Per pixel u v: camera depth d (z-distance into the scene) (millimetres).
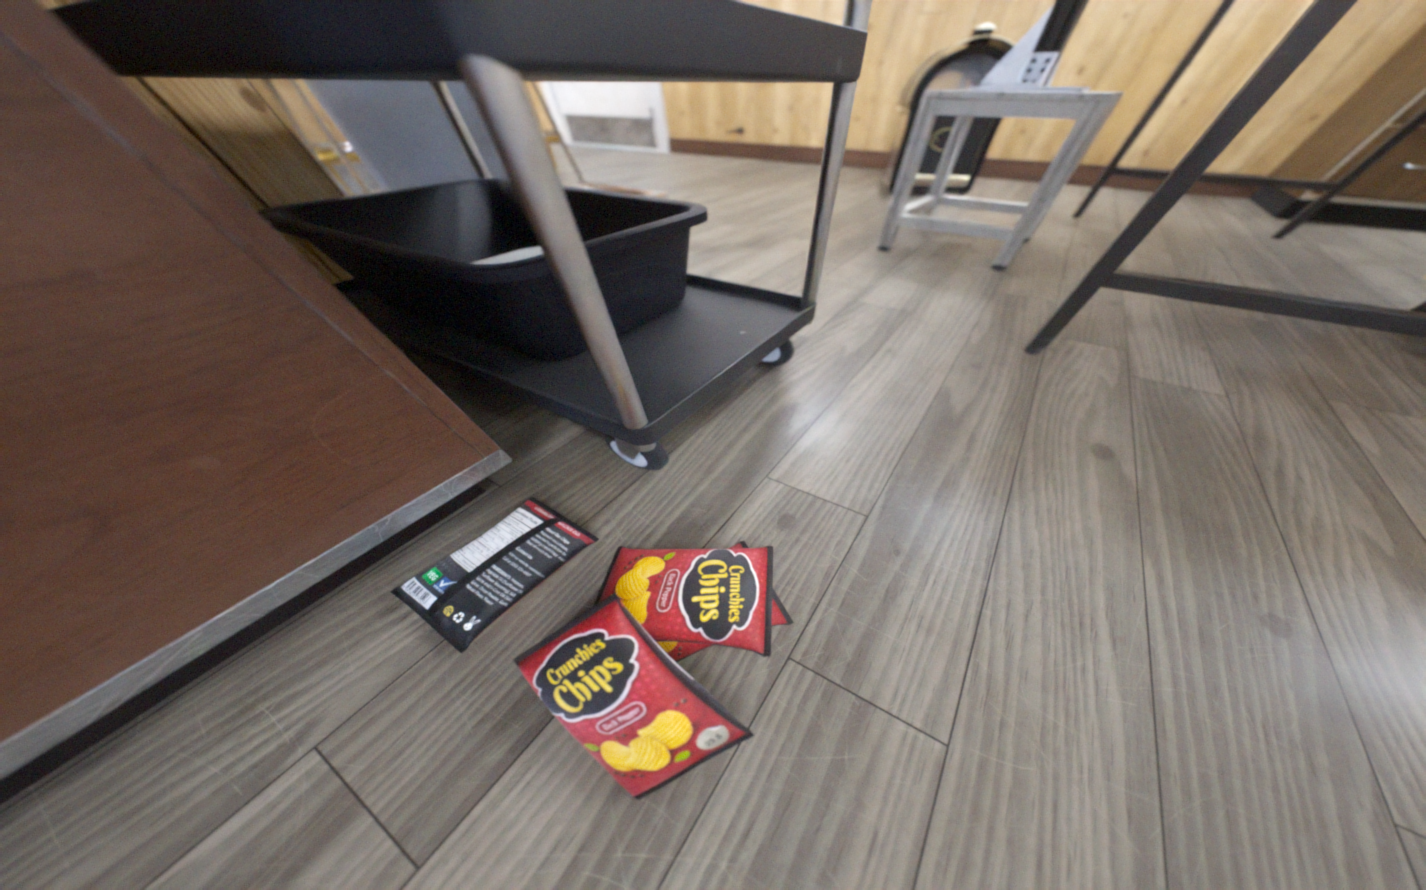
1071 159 926
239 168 603
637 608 339
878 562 453
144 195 185
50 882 268
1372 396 707
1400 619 408
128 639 258
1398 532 489
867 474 556
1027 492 533
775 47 285
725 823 292
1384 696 356
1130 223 594
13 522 200
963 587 431
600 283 491
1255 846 285
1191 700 352
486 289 413
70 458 204
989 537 479
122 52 287
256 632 381
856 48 369
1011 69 984
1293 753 325
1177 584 435
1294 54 424
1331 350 832
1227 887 270
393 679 361
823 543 471
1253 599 423
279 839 284
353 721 337
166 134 182
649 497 522
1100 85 1948
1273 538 481
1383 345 850
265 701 347
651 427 408
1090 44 1868
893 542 473
